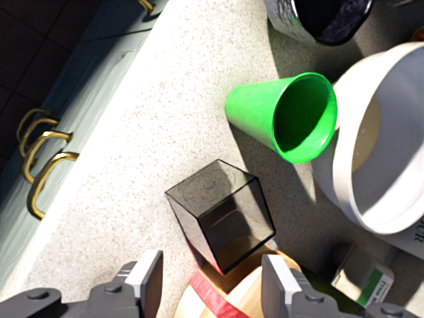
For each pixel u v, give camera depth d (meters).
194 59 0.357
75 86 0.724
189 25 0.345
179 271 0.415
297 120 0.366
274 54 0.408
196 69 0.361
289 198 0.482
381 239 0.615
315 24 0.396
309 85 0.331
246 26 0.379
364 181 0.498
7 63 1.035
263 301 0.131
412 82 0.460
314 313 0.086
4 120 1.068
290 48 0.418
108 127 0.330
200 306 0.395
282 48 0.411
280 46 0.409
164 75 0.344
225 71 0.379
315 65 0.445
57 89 0.890
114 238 0.361
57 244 0.331
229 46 0.374
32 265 0.324
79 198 0.331
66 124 0.628
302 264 0.535
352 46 0.472
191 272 0.425
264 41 0.396
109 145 0.334
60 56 1.103
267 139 0.314
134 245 0.375
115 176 0.344
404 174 0.491
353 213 0.374
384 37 0.501
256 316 0.403
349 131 0.342
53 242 0.329
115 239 0.361
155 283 0.121
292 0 0.314
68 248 0.338
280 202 0.475
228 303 0.371
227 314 0.375
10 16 1.011
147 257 0.126
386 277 0.536
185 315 0.408
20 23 1.027
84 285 0.356
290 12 0.323
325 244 0.552
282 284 0.106
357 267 0.518
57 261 0.336
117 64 0.567
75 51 0.942
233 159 0.415
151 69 0.336
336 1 0.394
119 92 0.351
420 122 0.484
